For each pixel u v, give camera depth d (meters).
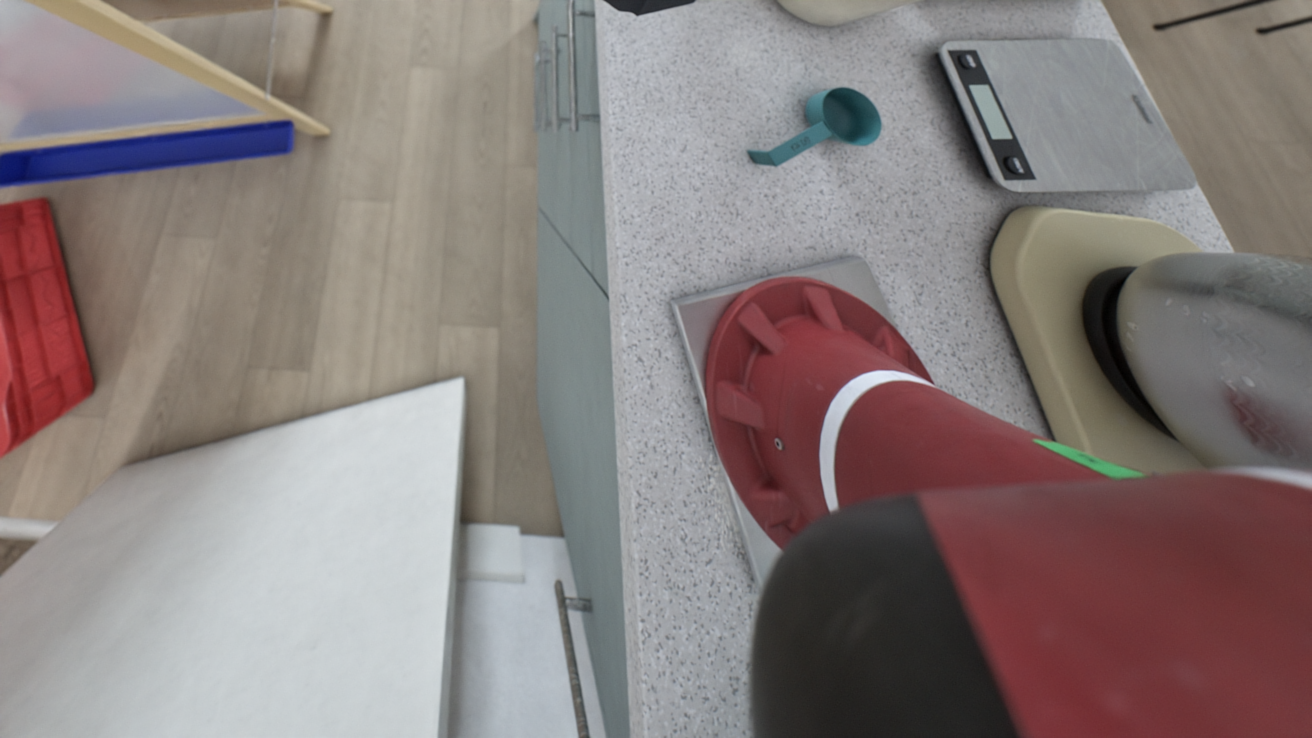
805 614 0.104
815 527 0.123
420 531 0.662
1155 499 0.109
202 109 0.968
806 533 0.123
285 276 1.154
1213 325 0.278
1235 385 0.263
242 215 1.210
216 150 1.116
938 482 0.220
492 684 0.701
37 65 0.670
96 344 1.098
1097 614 0.085
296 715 0.471
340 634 0.542
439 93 1.339
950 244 0.399
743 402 0.329
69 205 1.219
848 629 0.095
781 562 0.121
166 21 1.429
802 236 0.402
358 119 1.309
